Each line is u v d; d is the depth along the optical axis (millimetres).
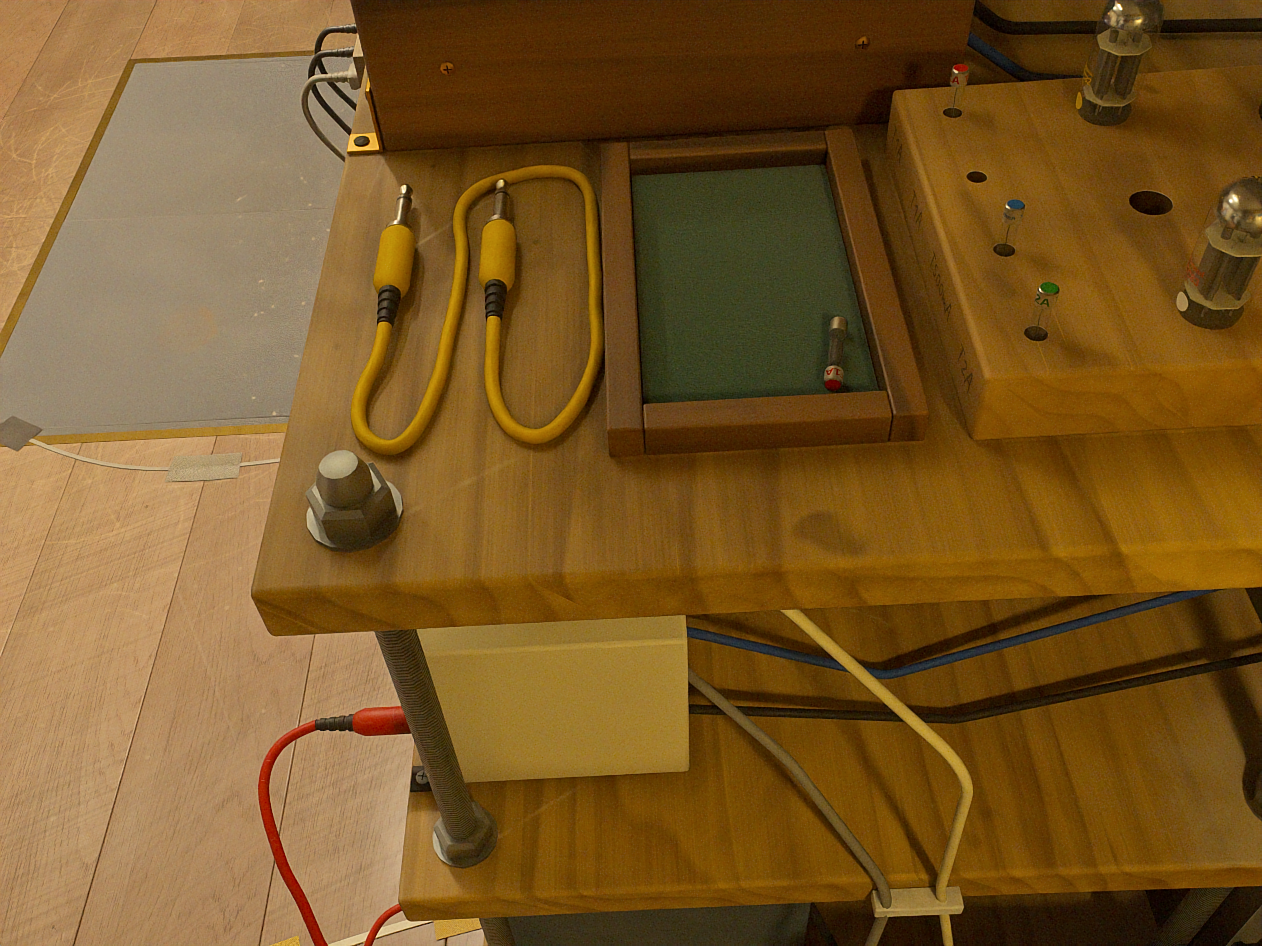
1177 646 617
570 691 516
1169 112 461
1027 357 377
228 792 1336
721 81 500
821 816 564
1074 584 375
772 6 476
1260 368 372
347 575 369
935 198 433
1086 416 386
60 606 1518
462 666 499
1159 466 383
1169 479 379
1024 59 547
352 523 371
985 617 633
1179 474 381
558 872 552
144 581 1538
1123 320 386
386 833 1295
